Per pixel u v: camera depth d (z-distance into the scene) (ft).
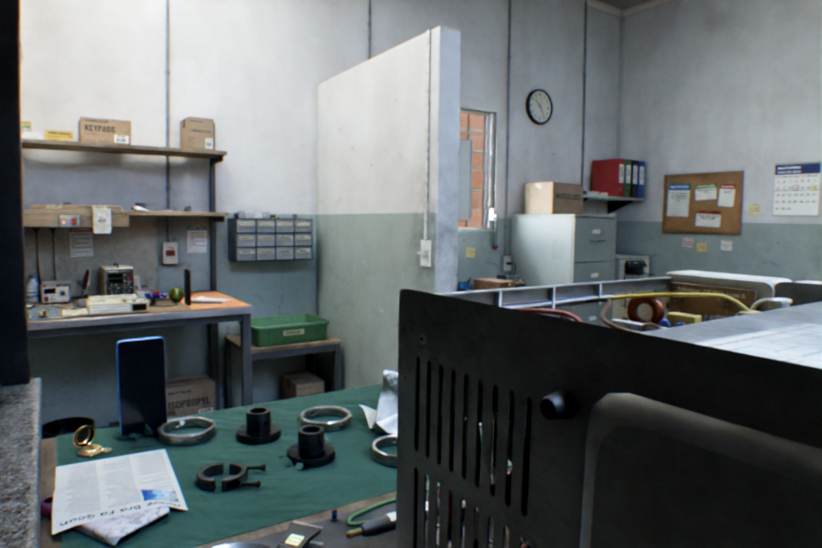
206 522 2.093
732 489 0.595
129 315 7.501
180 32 9.596
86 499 2.157
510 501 0.925
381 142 9.046
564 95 14.918
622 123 16.168
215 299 8.813
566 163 15.155
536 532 0.876
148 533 2.004
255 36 10.317
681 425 0.650
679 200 14.745
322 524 2.081
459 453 1.038
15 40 2.080
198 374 9.924
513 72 13.860
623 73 16.048
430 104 7.878
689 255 14.608
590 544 0.762
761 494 0.569
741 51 13.185
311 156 11.127
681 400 0.664
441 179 7.846
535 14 14.124
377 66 9.065
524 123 14.192
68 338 9.046
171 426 3.001
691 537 0.636
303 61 10.869
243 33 10.191
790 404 0.560
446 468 1.074
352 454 2.752
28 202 8.583
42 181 8.664
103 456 2.659
